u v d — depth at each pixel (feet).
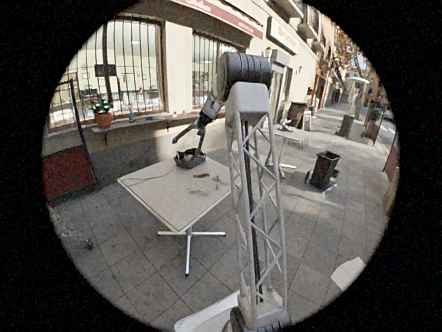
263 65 1.187
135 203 6.233
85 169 5.962
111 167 7.036
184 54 7.975
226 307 2.571
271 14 12.405
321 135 17.696
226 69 1.150
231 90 1.184
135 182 3.531
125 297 3.167
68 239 4.260
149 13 5.827
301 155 11.758
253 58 1.183
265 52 13.215
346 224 5.604
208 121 2.979
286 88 21.701
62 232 3.206
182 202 3.031
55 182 5.109
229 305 2.605
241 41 10.897
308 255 4.495
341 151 13.181
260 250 4.677
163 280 3.713
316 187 7.707
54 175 5.027
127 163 7.605
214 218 5.793
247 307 1.143
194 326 2.230
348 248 4.616
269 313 1.048
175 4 6.484
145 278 3.699
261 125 17.919
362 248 4.531
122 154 7.270
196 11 7.462
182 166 4.284
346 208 6.455
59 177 5.208
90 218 5.256
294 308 3.154
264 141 14.316
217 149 11.983
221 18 7.748
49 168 4.806
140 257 4.215
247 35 11.190
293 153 12.034
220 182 3.718
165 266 4.062
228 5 7.930
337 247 4.695
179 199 3.105
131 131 7.273
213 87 1.804
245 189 1.099
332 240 4.964
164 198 3.105
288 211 6.280
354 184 8.286
